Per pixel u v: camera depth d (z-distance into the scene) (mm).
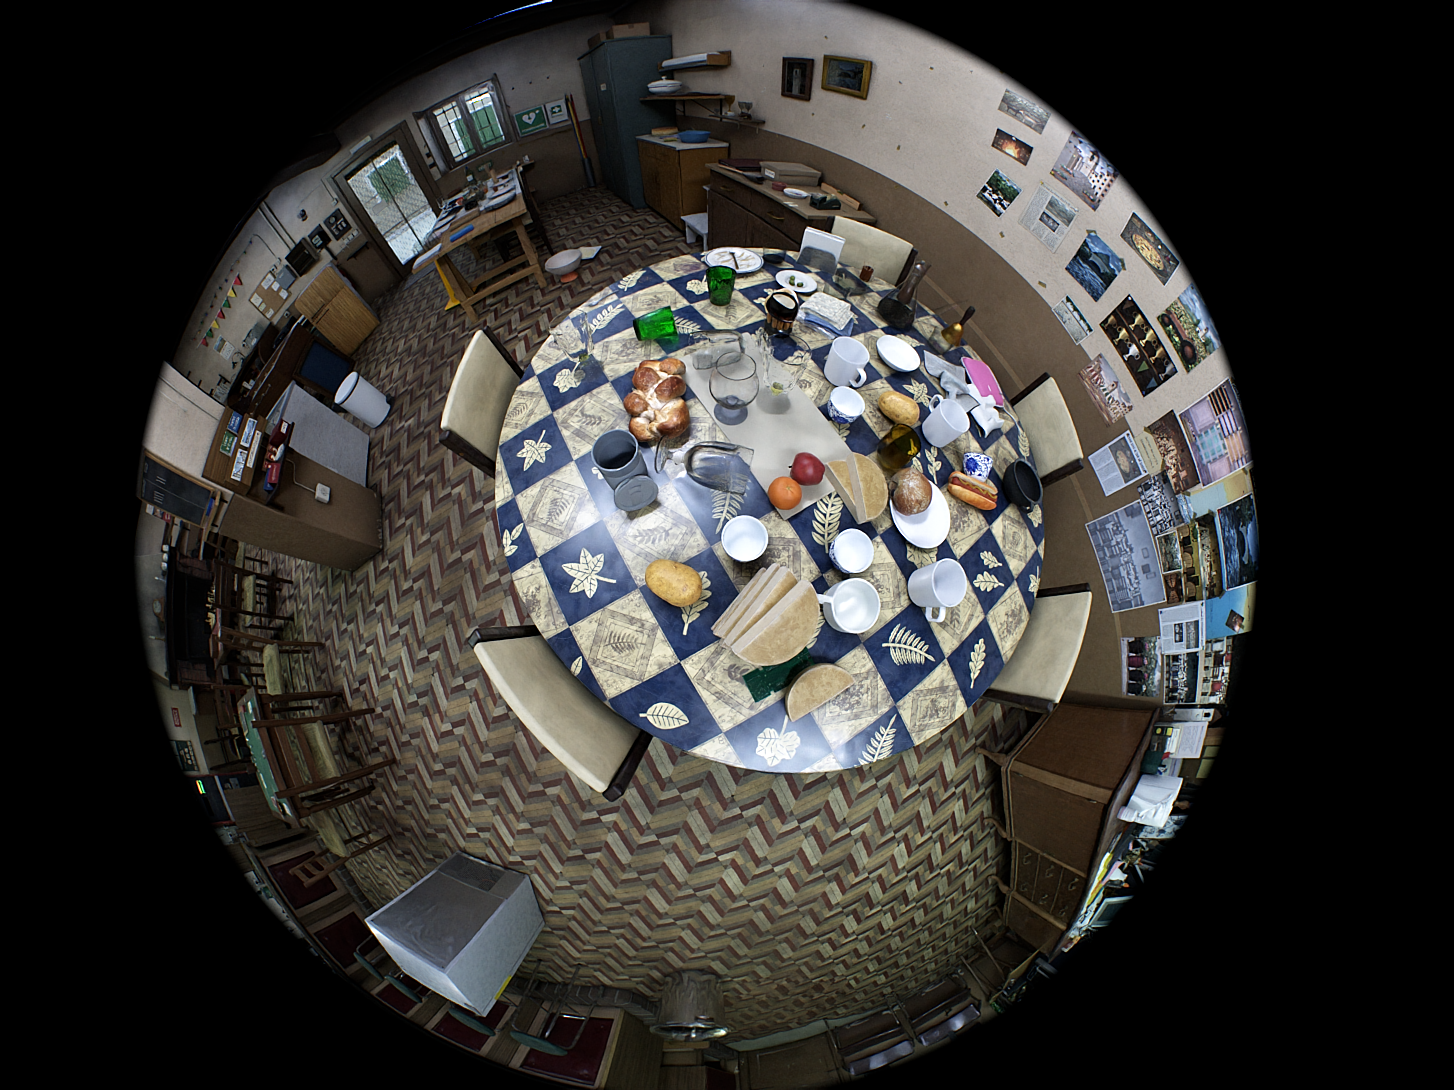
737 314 755
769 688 547
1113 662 558
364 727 1167
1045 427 604
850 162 741
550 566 610
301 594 1371
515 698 405
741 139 1081
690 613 584
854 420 632
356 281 1817
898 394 614
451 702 1233
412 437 1598
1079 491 676
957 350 738
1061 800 459
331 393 1614
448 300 1977
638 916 947
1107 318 279
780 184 914
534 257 1632
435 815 1062
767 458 646
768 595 444
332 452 1197
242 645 636
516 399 710
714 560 605
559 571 607
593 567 608
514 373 748
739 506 628
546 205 2426
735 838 1077
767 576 480
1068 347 494
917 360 684
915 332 749
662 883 1013
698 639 573
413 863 930
